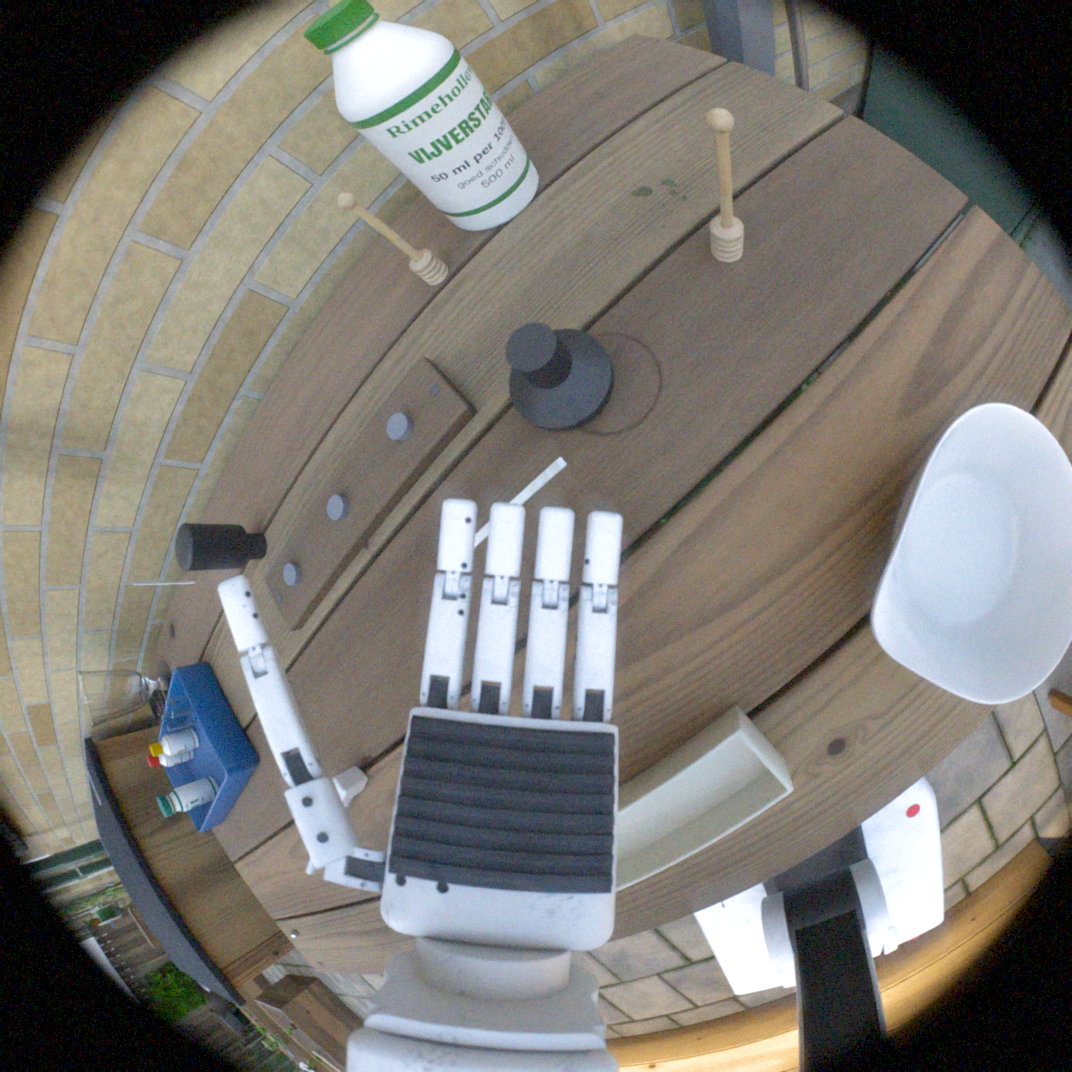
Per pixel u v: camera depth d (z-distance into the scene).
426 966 0.086
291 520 0.347
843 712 0.190
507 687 0.157
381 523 0.303
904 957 0.560
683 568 0.227
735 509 0.216
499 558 0.169
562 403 0.214
